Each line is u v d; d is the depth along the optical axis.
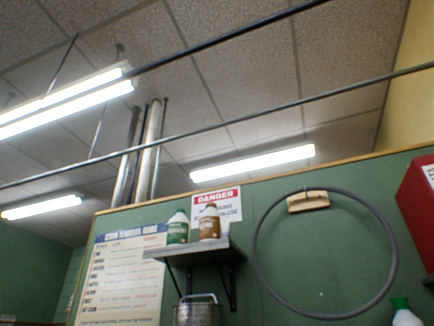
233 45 1.481
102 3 1.284
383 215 0.906
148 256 0.884
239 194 1.159
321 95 0.951
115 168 2.500
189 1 1.285
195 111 1.901
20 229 3.740
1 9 1.296
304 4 0.750
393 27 1.415
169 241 0.937
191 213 1.202
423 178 0.680
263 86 1.726
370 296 0.804
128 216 1.339
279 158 2.304
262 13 1.340
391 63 1.602
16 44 1.449
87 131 2.056
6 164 2.407
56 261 4.172
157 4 1.293
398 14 1.359
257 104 1.857
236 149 2.291
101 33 1.408
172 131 2.078
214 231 0.901
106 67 1.278
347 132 2.134
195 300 0.995
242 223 1.086
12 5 1.282
